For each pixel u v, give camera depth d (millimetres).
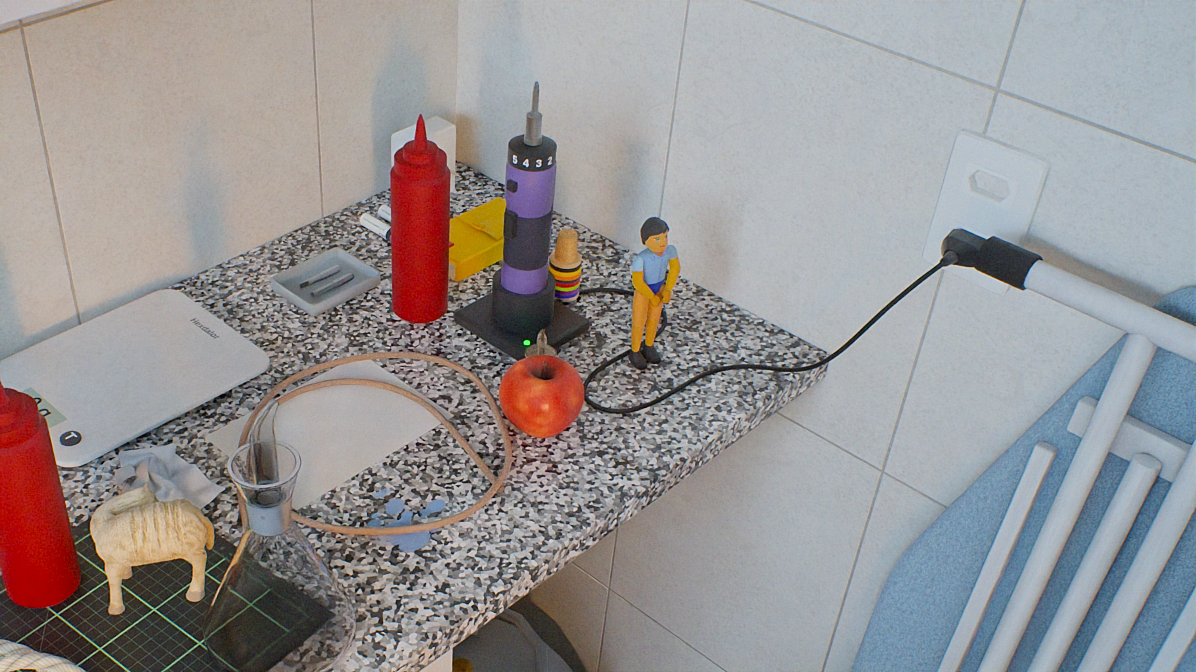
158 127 1222
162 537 935
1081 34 960
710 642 1588
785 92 1168
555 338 1243
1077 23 959
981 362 1142
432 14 1404
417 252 1226
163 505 947
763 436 1373
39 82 1113
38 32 1091
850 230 1182
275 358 1231
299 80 1316
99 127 1177
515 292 1230
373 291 1321
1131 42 937
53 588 970
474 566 1028
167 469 1090
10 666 912
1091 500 1070
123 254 1263
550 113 1394
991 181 1062
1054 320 1075
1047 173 1021
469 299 1314
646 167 1328
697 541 1524
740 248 1284
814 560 1397
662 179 1320
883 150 1122
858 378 1248
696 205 1302
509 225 1184
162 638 961
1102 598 1093
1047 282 977
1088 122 985
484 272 1353
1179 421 997
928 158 1094
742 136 1224
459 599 1000
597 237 1411
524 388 1118
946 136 1073
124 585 1000
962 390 1169
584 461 1127
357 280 1331
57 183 1173
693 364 1239
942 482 1229
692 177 1290
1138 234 993
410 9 1378
